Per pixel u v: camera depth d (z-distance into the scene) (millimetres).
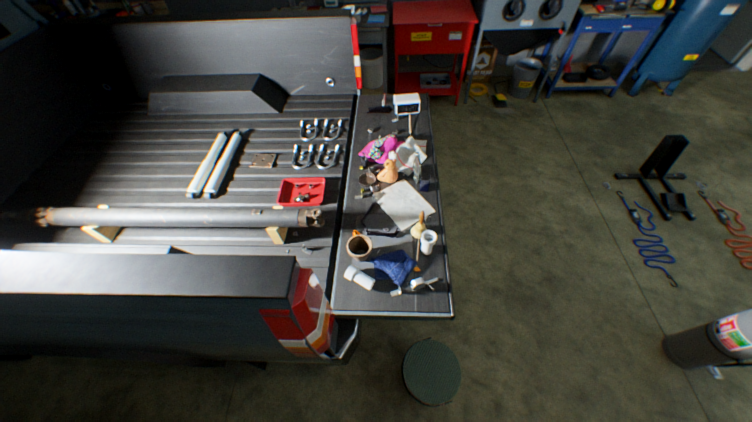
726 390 1748
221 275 782
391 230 1450
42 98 1871
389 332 2026
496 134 3207
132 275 794
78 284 785
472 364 1887
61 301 804
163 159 1842
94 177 1781
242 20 1813
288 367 1923
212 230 1500
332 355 1278
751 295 2069
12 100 1725
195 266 802
